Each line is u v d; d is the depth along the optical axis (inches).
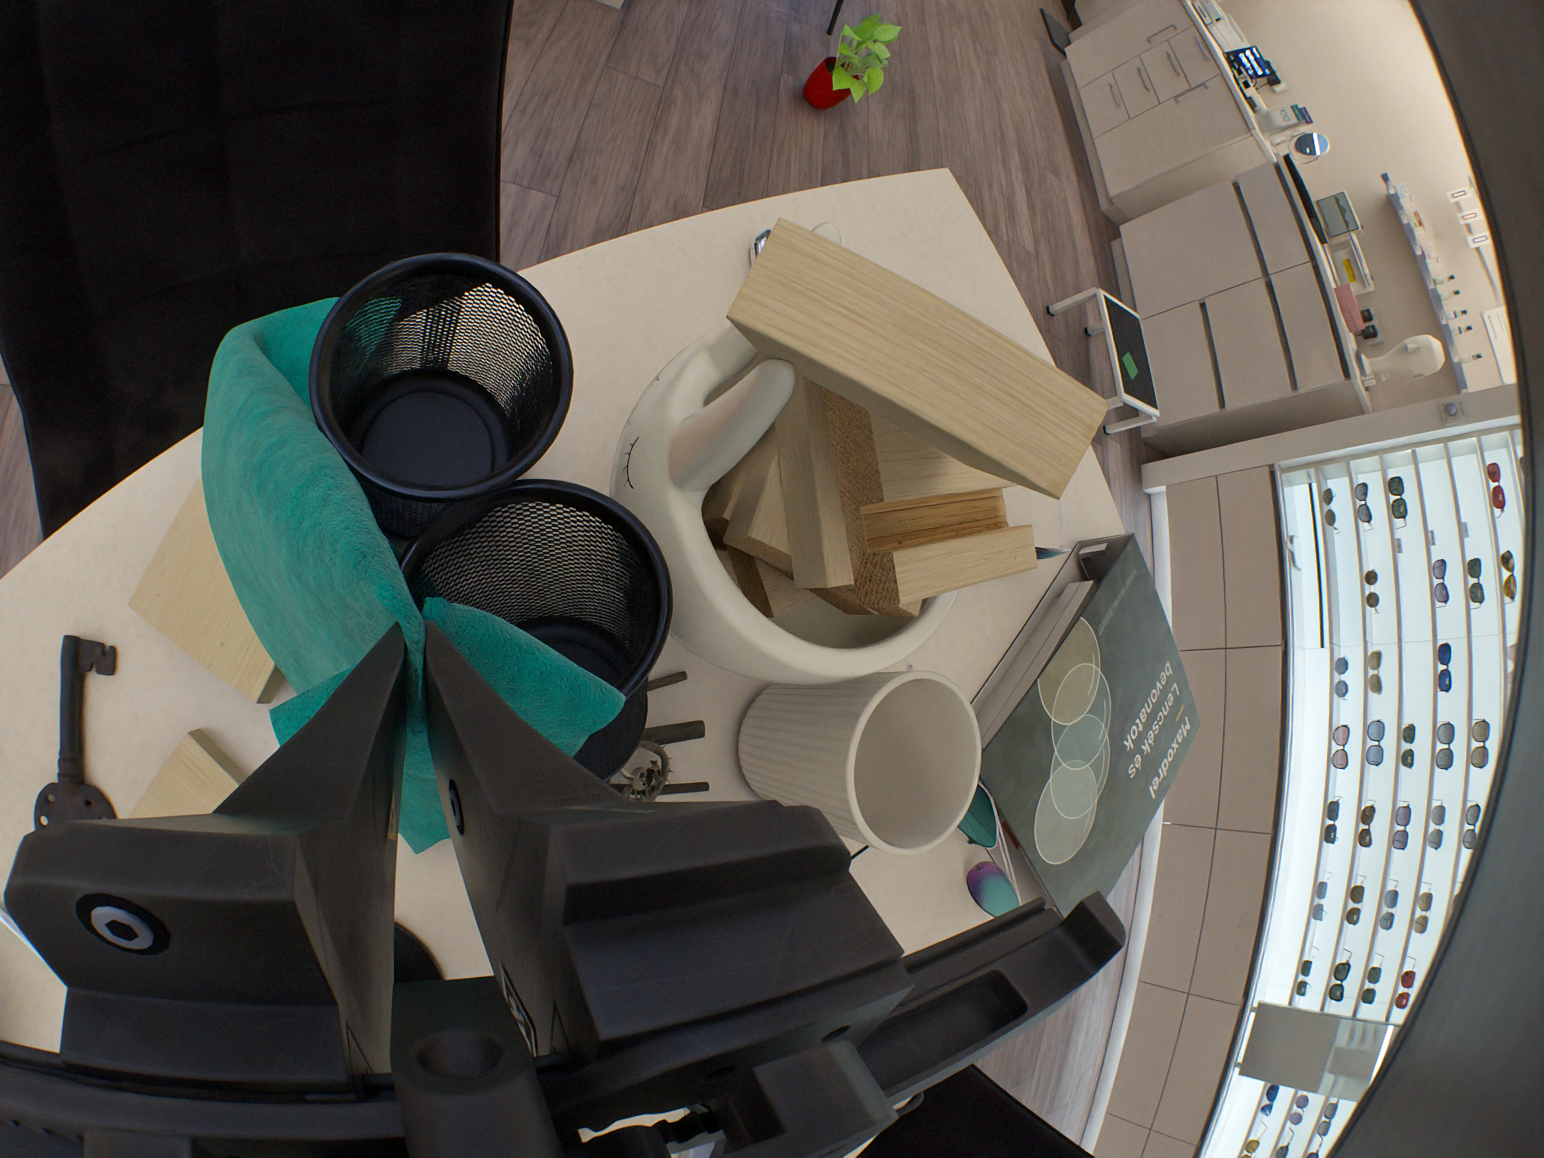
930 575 7.35
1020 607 18.96
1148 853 77.47
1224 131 69.81
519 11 40.43
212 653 7.40
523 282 7.79
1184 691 20.72
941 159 68.86
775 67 55.78
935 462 7.44
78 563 6.67
